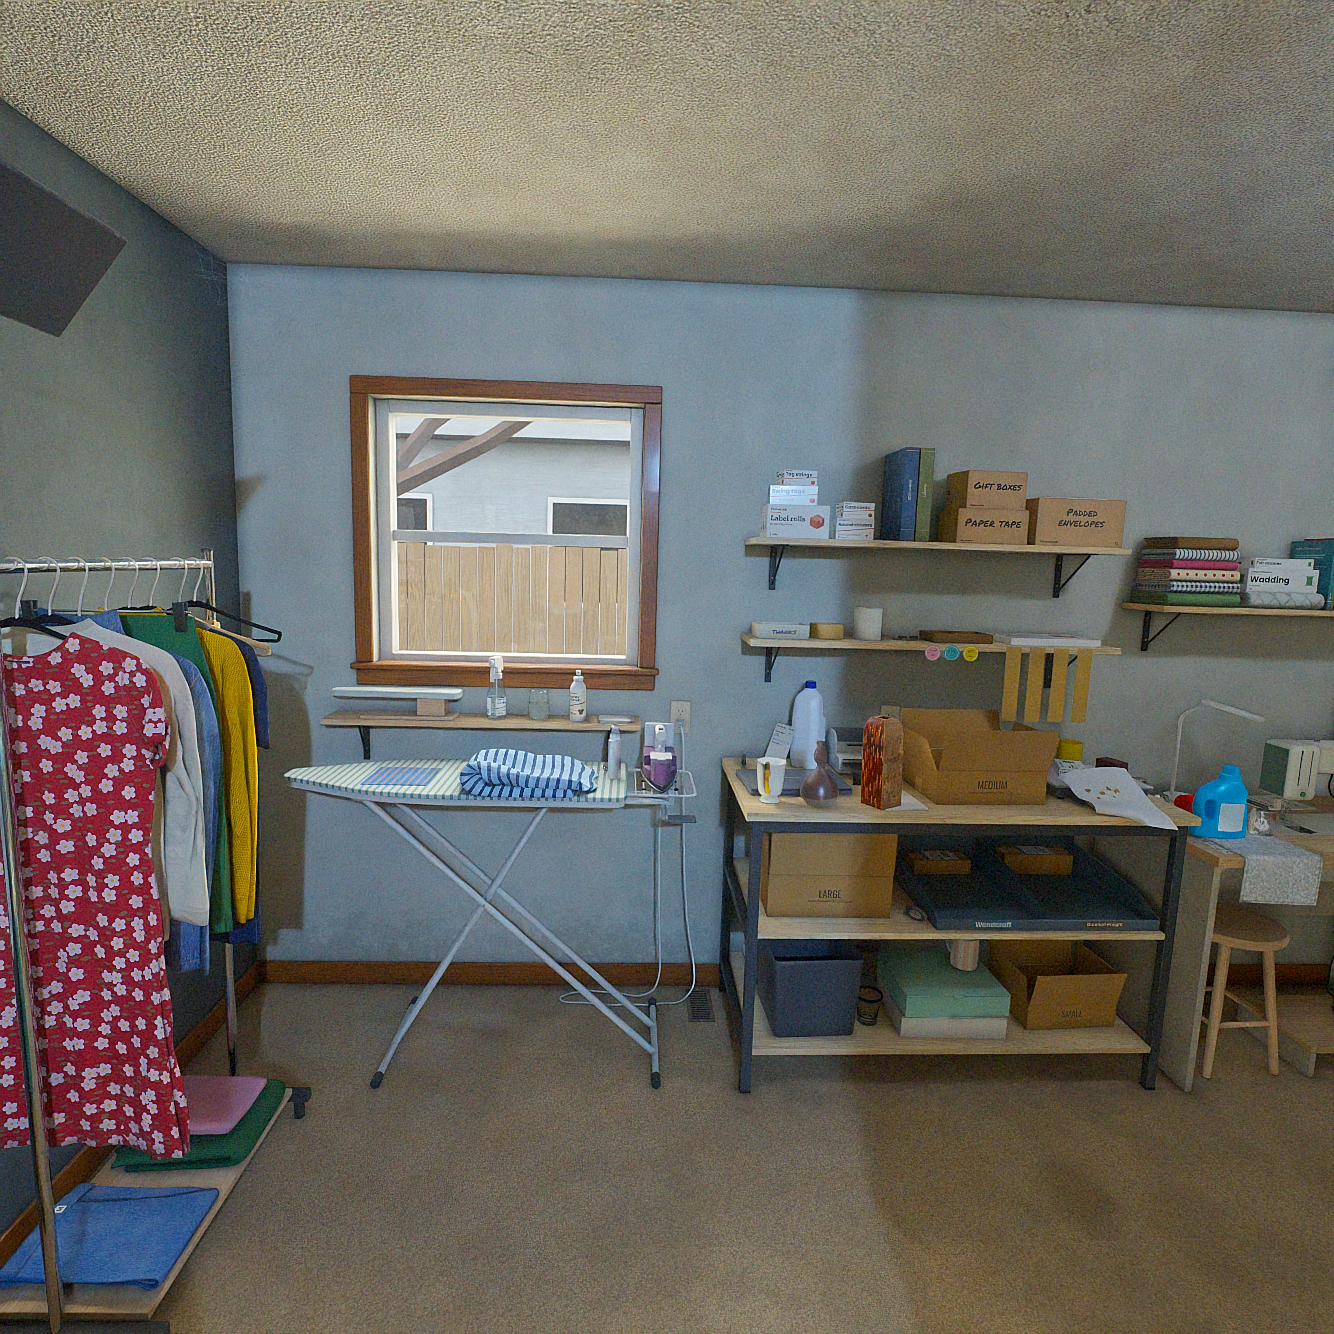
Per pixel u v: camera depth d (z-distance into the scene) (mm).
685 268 2366
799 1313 1572
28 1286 1477
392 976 2738
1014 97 1454
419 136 1653
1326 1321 1574
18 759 1321
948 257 2221
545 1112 2131
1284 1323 1568
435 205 1981
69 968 1372
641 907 2754
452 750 2650
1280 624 2712
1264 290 2389
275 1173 1890
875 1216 1816
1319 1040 2383
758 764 2169
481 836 2695
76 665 1304
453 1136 2032
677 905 2759
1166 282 2353
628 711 2657
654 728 2440
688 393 2525
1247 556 2674
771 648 2642
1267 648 2722
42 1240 1379
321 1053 2353
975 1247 1737
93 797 1335
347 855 2685
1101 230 2010
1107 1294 1628
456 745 2649
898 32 1286
